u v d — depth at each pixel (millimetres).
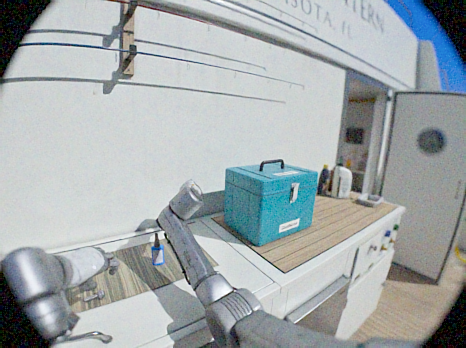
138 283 607
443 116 1655
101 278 610
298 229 948
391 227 1229
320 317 799
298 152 1420
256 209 799
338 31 1422
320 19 1295
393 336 1309
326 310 816
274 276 674
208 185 1073
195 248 552
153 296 568
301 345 270
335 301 849
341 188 1387
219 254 778
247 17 962
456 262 2070
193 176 1015
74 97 684
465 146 1536
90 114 725
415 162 1893
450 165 1654
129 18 708
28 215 666
